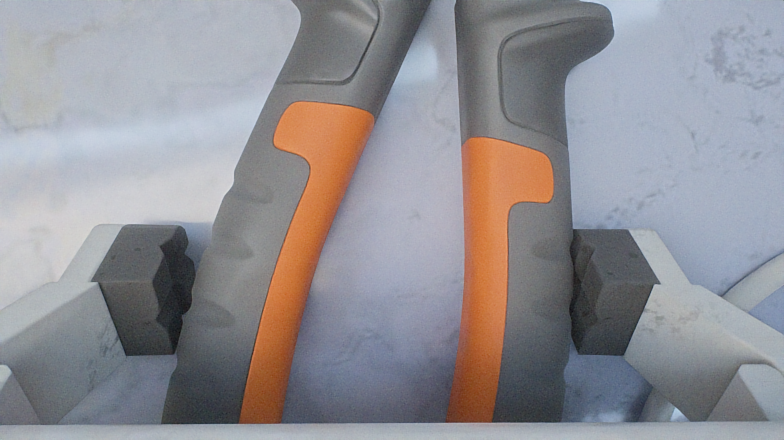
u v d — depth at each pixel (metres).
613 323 0.096
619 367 0.122
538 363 0.093
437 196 0.117
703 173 0.122
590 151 0.120
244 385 0.088
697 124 0.122
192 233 0.113
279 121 0.093
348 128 0.093
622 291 0.091
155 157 0.112
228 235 0.092
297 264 0.091
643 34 0.120
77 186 0.111
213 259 0.092
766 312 0.124
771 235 0.124
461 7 0.102
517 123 0.096
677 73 0.121
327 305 0.116
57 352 0.084
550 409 0.094
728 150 0.123
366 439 0.057
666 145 0.121
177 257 0.099
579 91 0.119
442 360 0.118
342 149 0.093
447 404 0.118
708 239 0.123
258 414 0.089
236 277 0.090
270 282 0.090
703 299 0.087
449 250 0.118
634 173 0.121
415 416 0.118
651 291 0.091
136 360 0.112
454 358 0.118
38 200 0.110
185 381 0.090
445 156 0.117
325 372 0.116
